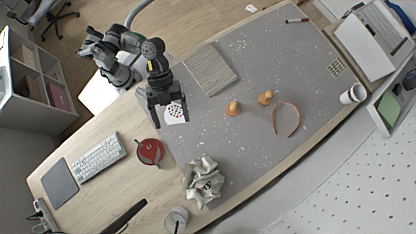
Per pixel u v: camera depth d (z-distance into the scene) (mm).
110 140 734
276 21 843
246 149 747
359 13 727
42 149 1203
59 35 1665
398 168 250
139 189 723
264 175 734
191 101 777
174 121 763
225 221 704
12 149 884
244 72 797
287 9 857
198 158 741
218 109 772
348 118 816
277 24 840
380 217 200
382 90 379
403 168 238
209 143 751
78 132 758
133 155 745
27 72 1058
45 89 1161
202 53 795
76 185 716
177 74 796
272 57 810
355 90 718
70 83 1565
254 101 777
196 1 1697
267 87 787
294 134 756
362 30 690
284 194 596
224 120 765
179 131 758
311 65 806
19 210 713
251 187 727
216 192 672
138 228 696
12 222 619
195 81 790
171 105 772
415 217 147
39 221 814
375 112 364
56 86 1432
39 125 1172
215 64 787
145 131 761
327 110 773
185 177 716
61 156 740
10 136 910
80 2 1739
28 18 1224
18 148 946
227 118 766
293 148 747
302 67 804
